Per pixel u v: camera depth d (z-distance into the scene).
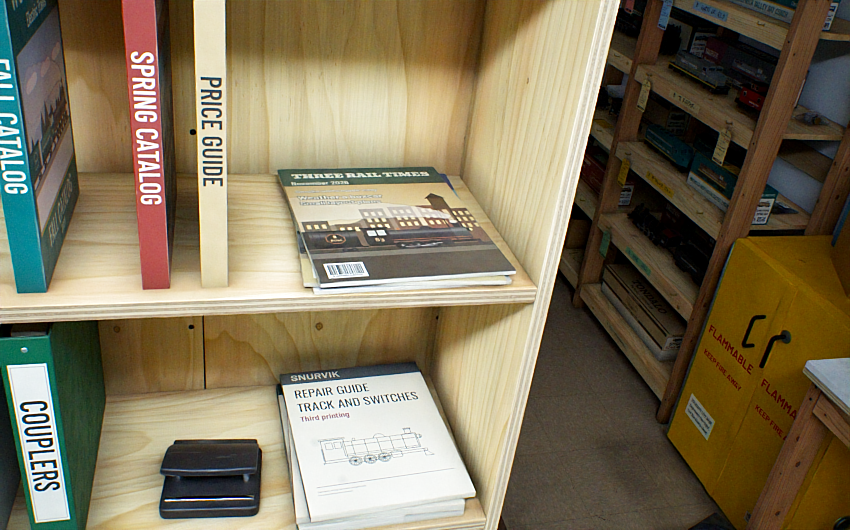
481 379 0.954
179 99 0.886
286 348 1.098
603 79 4.286
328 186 0.907
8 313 0.654
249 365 1.096
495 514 0.945
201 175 0.656
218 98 0.627
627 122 3.250
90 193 0.852
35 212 0.637
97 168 0.902
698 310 2.752
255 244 0.795
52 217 0.703
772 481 2.082
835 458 2.215
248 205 0.872
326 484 0.916
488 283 0.767
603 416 3.004
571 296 3.795
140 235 0.669
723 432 2.567
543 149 0.763
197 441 0.951
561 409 3.011
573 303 3.710
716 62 3.051
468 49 0.942
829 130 2.589
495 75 0.888
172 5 0.834
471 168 0.976
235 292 0.711
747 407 2.438
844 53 2.654
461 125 0.991
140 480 0.934
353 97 0.936
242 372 1.099
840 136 2.554
